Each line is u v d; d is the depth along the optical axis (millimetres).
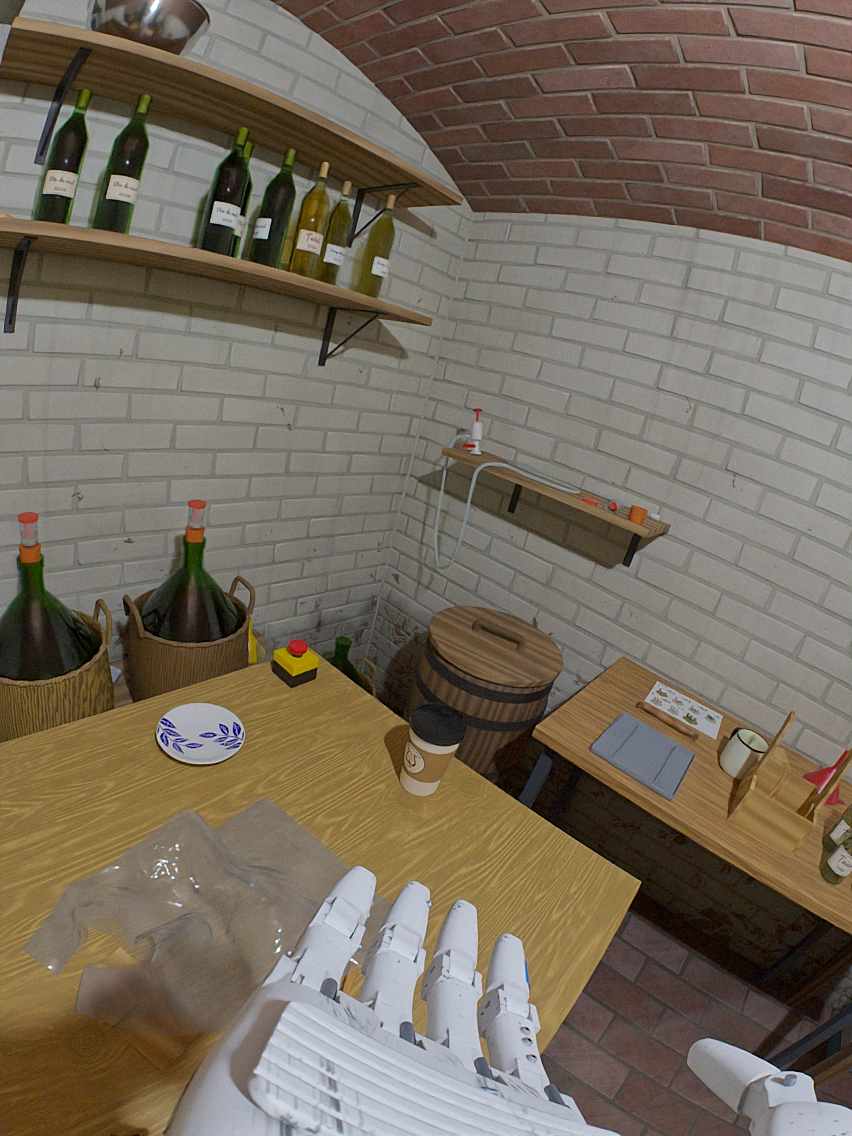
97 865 529
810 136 627
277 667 1019
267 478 1467
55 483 1010
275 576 1648
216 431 1276
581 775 1577
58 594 1113
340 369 1483
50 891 467
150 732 780
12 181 644
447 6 704
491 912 626
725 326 1120
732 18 465
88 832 568
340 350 1452
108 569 1198
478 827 776
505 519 1666
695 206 1030
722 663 1247
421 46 867
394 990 100
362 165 1031
